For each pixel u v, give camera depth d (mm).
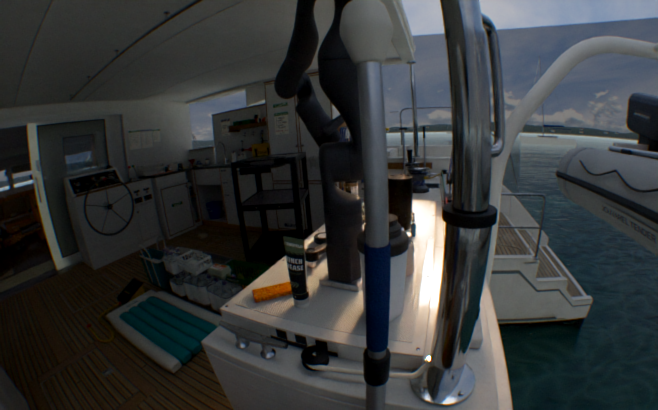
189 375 1156
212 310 1803
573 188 1277
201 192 3914
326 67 497
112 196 2584
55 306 1499
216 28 1636
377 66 217
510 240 2604
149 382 1043
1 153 2862
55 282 1891
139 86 2619
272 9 1497
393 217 475
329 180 575
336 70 492
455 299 304
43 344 1027
